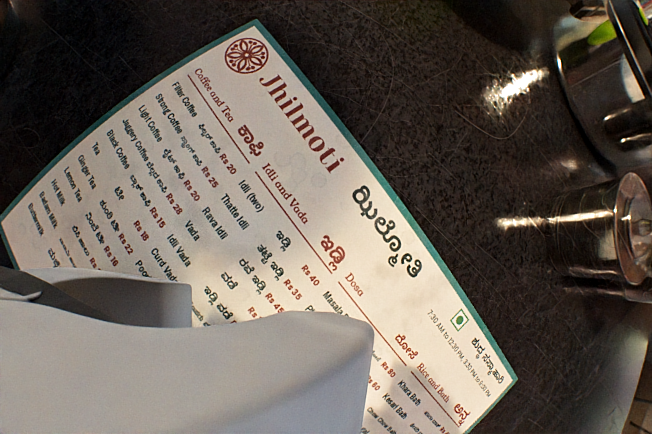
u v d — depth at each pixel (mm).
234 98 151
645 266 128
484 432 156
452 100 179
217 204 142
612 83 153
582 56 171
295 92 158
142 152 137
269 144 151
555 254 173
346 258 152
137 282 83
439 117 175
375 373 147
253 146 149
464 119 179
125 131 136
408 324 154
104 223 129
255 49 156
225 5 157
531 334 171
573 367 178
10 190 117
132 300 81
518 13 212
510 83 194
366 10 176
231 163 146
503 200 177
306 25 166
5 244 112
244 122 150
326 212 153
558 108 204
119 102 138
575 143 203
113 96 138
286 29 163
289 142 153
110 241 128
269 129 152
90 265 124
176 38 149
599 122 180
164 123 141
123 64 141
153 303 88
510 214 177
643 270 127
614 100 158
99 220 128
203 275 137
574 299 184
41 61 128
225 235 141
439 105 176
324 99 161
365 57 170
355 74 167
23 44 125
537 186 186
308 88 159
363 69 169
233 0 159
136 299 82
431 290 159
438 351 155
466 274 165
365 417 142
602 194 140
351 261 152
